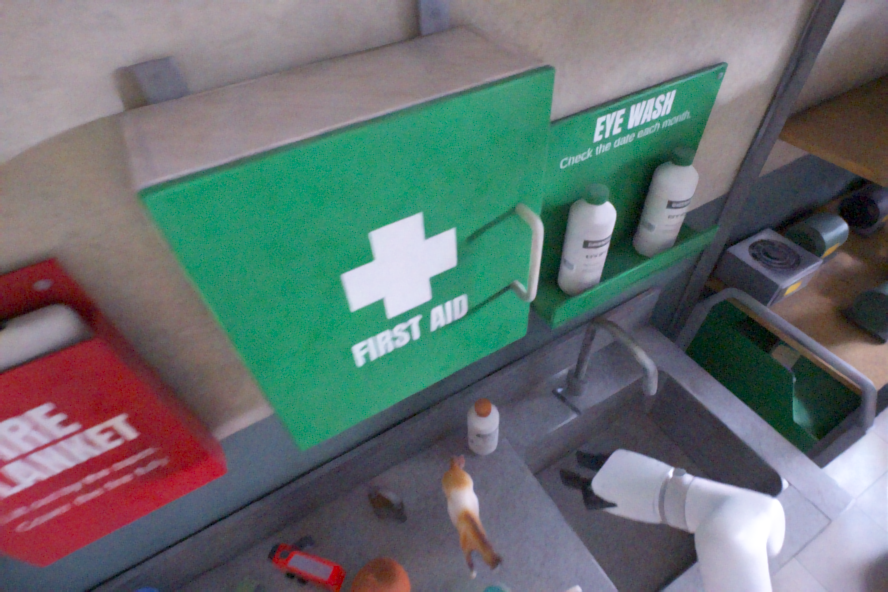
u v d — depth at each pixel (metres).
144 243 0.449
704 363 1.391
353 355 0.487
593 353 1.131
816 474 0.917
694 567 0.820
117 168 0.398
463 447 0.986
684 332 1.238
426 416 0.906
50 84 0.343
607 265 0.830
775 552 0.607
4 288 0.401
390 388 0.560
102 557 0.705
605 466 0.782
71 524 0.550
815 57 0.793
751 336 1.540
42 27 0.323
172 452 0.562
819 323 1.076
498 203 0.456
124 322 0.489
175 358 0.549
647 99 0.663
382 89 0.376
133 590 0.763
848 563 1.573
